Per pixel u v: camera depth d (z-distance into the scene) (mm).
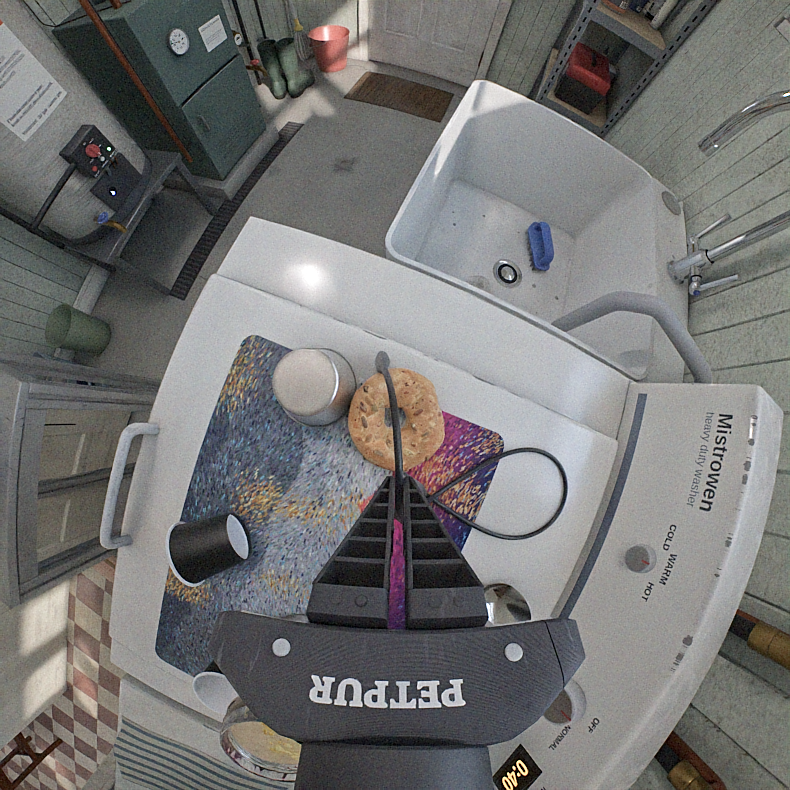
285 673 56
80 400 342
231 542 204
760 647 111
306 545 239
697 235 359
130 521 223
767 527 184
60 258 828
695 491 194
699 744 120
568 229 725
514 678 55
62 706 775
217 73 716
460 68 1325
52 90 310
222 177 1111
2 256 567
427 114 1387
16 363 360
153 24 401
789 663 84
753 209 274
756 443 158
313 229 1251
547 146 516
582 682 191
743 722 101
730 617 140
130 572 216
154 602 215
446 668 60
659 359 388
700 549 168
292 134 1301
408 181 1321
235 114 938
